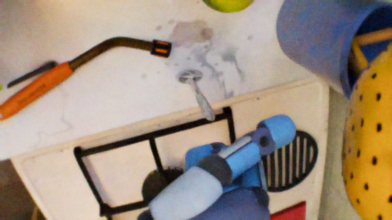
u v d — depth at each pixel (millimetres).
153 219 120
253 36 356
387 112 90
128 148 443
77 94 343
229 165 137
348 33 221
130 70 345
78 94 344
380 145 91
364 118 102
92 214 488
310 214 615
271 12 346
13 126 341
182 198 121
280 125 150
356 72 267
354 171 107
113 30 320
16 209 1438
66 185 449
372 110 98
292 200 575
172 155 464
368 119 99
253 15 344
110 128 373
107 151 438
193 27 337
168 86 364
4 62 303
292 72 390
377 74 102
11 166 1314
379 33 252
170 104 375
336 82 257
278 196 559
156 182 447
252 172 147
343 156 130
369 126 98
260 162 158
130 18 318
